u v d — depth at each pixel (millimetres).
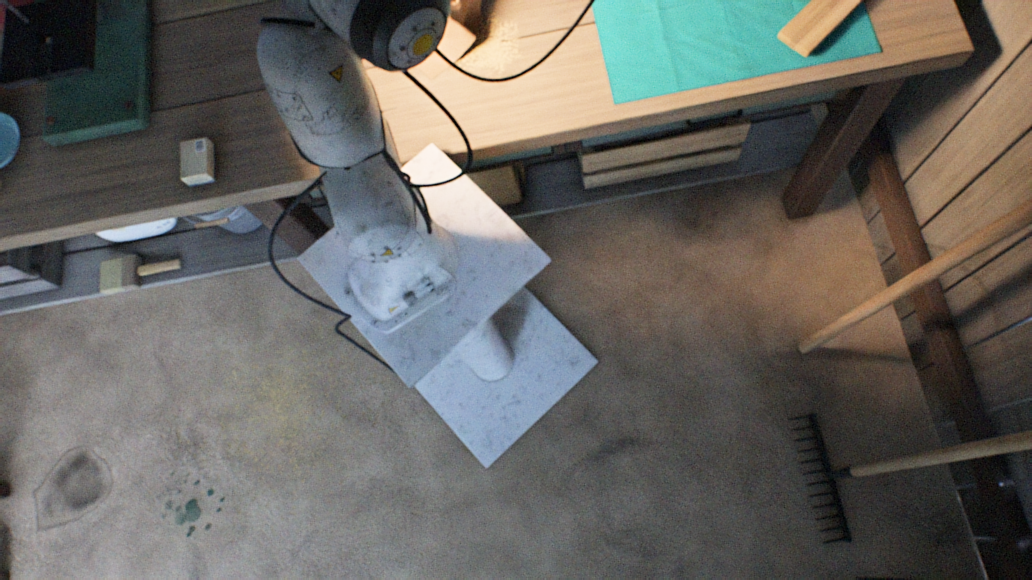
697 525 1946
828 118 1746
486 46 1477
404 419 2128
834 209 2177
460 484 2051
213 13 1590
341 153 838
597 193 2041
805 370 2039
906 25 1381
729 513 1946
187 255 2130
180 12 1598
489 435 2072
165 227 2129
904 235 1797
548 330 2149
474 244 1311
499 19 1495
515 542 1985
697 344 2097
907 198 1822
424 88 804
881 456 1947
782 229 2175
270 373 2221
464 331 1262
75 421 2246
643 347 2113
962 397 1664
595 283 2191
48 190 1490
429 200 1349
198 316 2309
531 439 2067
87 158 1504
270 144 1463
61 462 2209
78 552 2117
